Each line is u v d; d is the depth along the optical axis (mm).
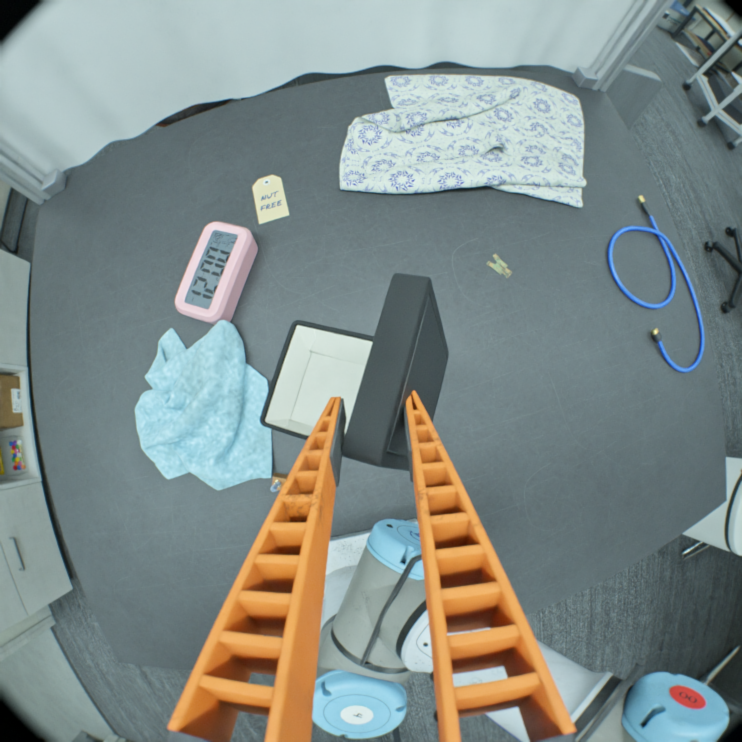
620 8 331
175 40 335
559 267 495
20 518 855
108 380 450
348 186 475
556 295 490
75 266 460
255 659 53
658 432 482
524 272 491
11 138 315
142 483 440
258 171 486
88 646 1045
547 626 1169
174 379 427
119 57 313
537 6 369
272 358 464
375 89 509
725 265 1360
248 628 61
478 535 71
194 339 461
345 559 432
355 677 233
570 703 127
